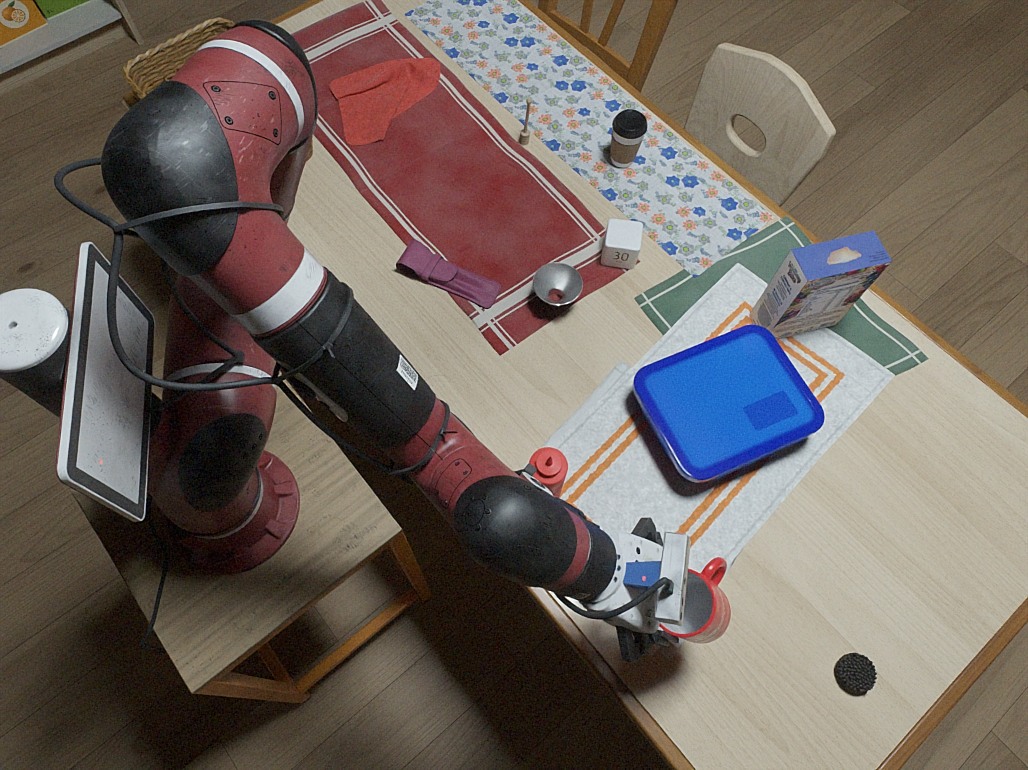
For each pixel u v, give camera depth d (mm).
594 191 1430
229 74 586
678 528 1146
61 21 2507
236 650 1103
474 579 1846
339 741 1690
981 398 1249
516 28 1618
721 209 1413
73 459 657
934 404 1244
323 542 1172
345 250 1366
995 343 2148
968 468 1196
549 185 1435
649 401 1160
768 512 1159
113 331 580
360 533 1179
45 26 2496
